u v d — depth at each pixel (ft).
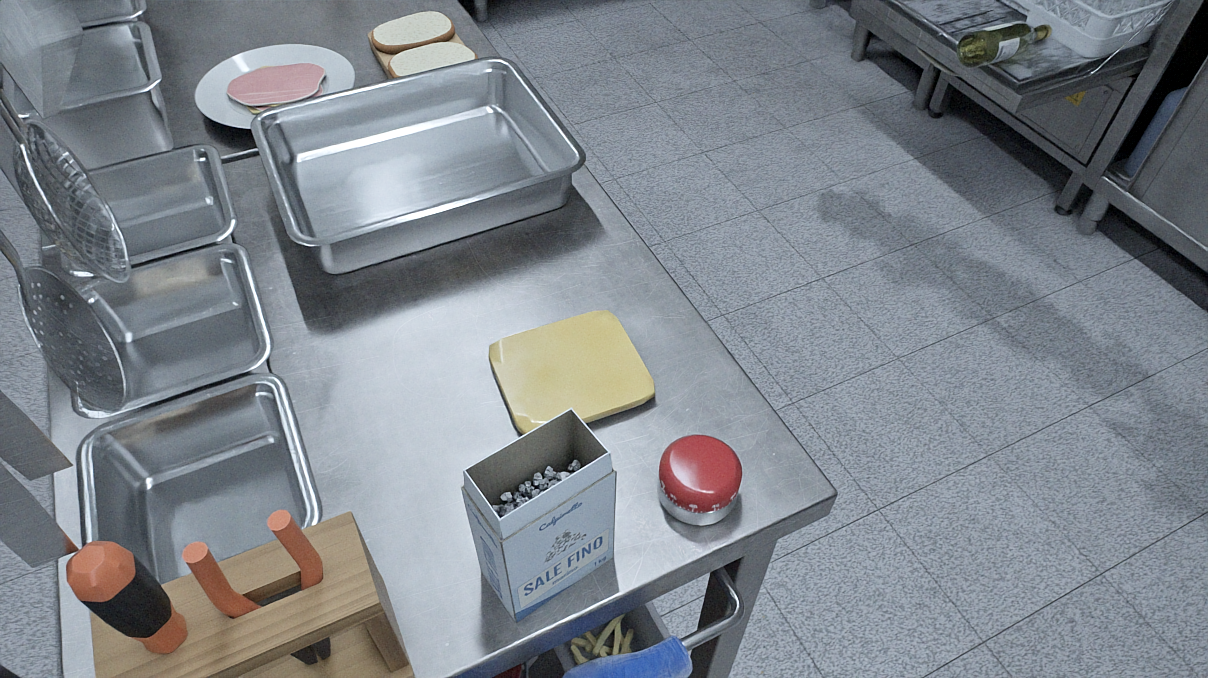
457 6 4.083
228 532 2.145
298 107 3.107
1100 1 6.589
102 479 2.050
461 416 2.408
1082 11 6.504
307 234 2.891
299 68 3.556
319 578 1.644
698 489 2.087
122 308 2.531
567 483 1.715
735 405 2.447
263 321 2.363
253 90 3.436
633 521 2.185
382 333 2.622
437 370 2.523
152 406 2.241
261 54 3.647
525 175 3.172
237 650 1.556
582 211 3.038
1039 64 6.059
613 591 2.054
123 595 1.363
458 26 3.949
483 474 1.782
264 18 3.977
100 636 1.570
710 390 2.484
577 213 3.030
